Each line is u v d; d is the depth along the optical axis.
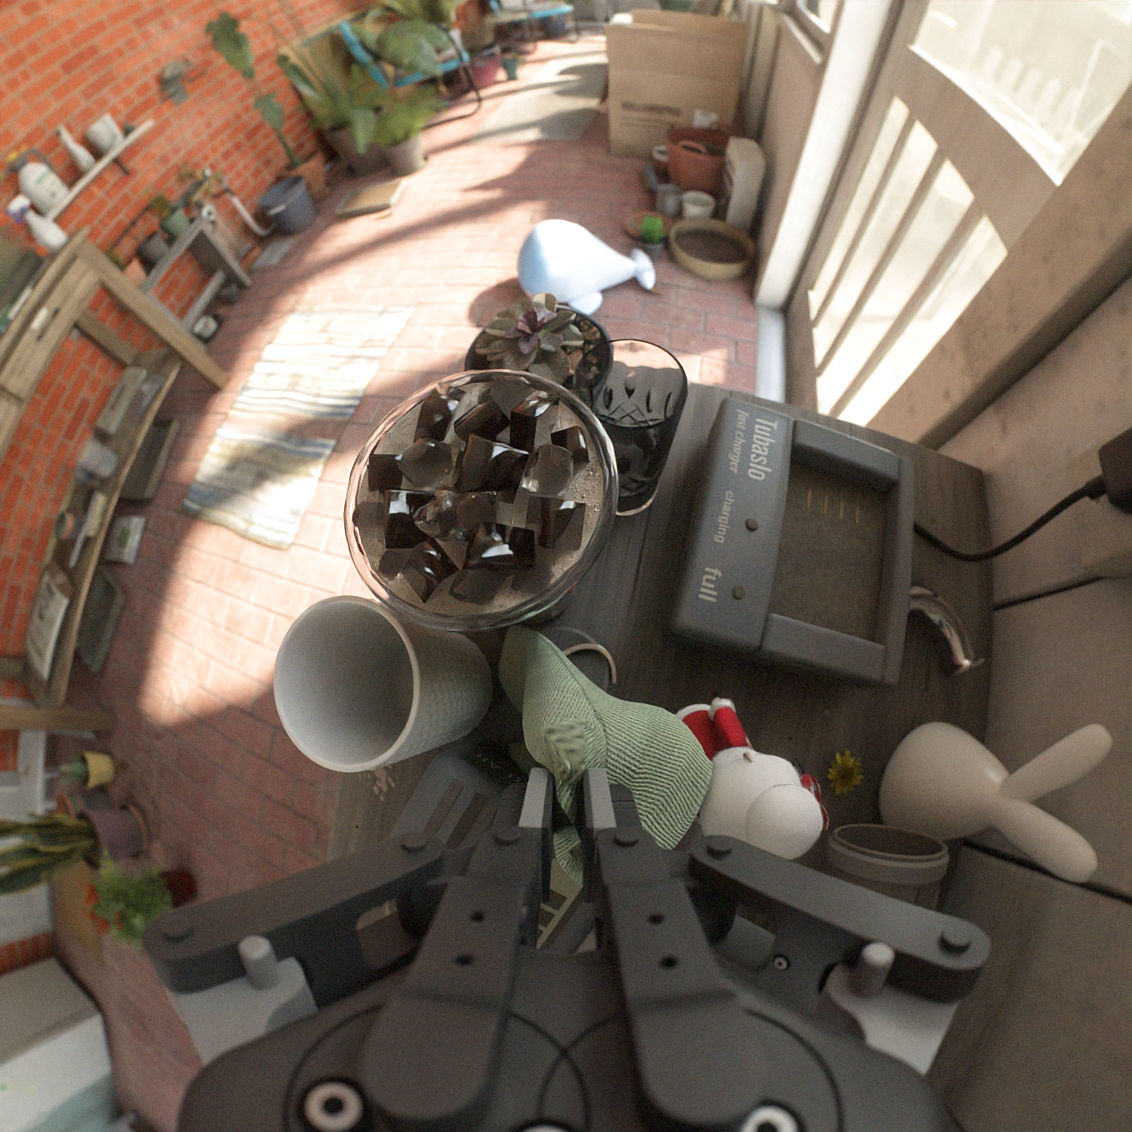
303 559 1.185
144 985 0.794
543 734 0.123
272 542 1.200
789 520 0.251
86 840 0.758
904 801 0.192
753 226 1.430
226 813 0.997
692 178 1.373
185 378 1.492
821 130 0.651
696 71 1.100
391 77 1.847
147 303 0.948
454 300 1.402
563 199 1.542
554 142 1.724
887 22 0.333
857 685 0.228
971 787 0.155
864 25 0.363
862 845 0.188
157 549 1.259
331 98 1.357
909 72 0.351
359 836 0.249
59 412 1.018
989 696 0.235
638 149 1.581
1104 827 0.103
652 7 2.327
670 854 0.081
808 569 0.243
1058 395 0.186
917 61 0.318
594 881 0.079
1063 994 0.074
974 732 0.228
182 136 0.988
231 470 1.298
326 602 0.165
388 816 0.252
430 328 1.374
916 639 0.252
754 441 0.244
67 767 0.884
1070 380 0.172
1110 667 0.131
